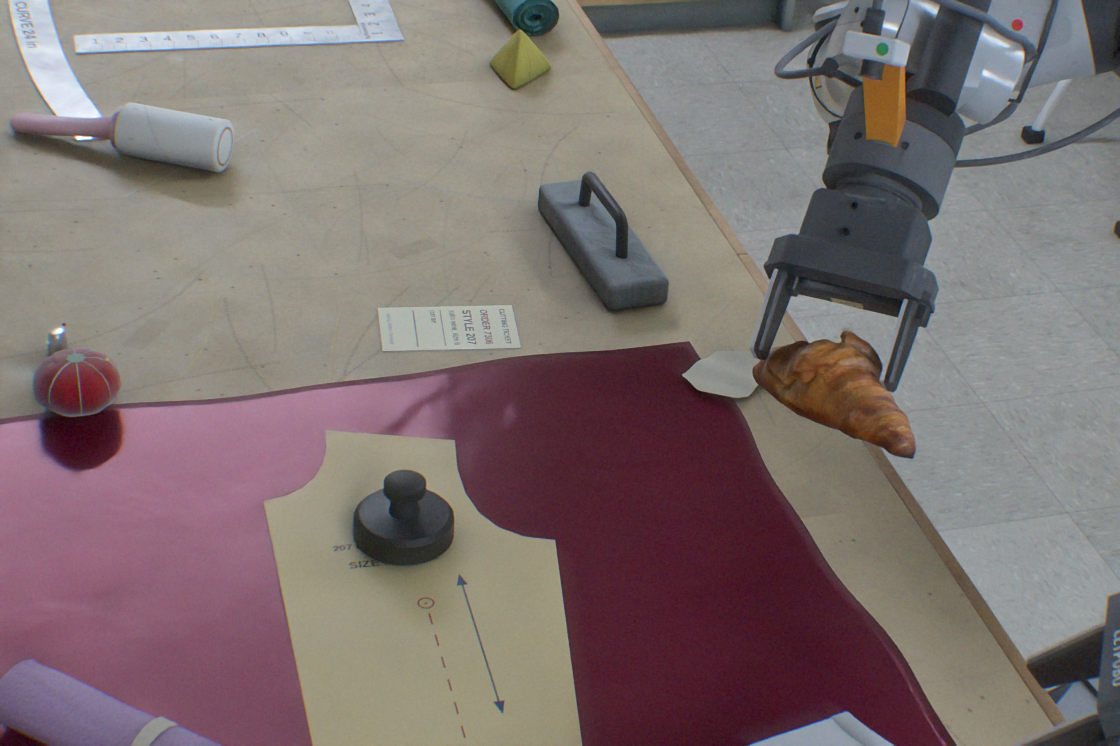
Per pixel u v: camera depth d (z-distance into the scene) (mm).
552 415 1715
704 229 2005
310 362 1751
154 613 1465
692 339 1835
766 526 1612
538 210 2009
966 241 3898
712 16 4627
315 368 1744
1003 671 1493
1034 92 4490
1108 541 3140
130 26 2279
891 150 1443
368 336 1793
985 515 3168
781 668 1474
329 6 2370
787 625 1514
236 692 1404
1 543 1515
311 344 1775
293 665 1432
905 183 1448
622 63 4432
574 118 2183
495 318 1834
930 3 1498
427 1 2406
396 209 1986
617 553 1568
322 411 1691
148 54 2224
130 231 1908
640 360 1797
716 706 1434
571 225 1934
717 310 1880
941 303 3696
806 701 1447
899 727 1432
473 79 2242
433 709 1405
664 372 1784
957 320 3651
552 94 2227
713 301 1893
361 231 1945
